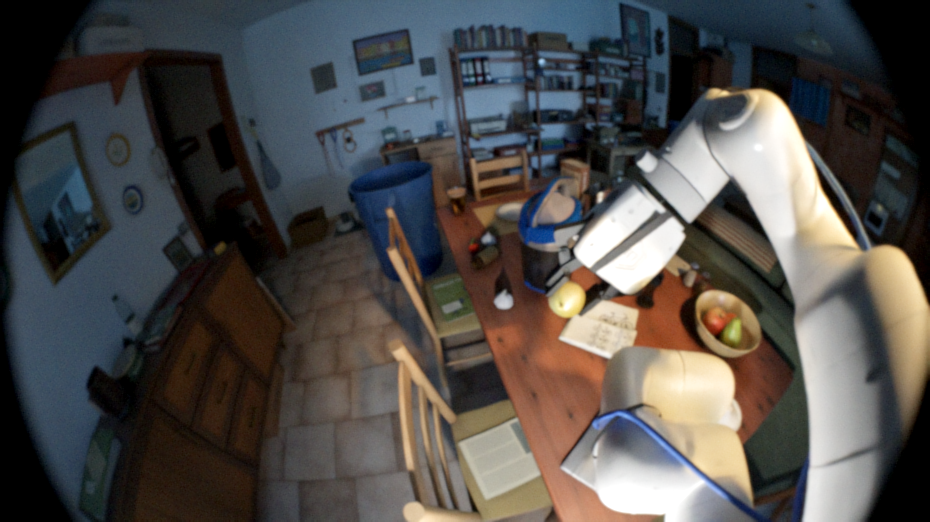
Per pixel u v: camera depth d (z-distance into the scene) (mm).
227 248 1184
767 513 426
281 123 2403
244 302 1255
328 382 1480
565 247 301
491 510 588
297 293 2208
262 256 2895
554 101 3063
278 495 902
